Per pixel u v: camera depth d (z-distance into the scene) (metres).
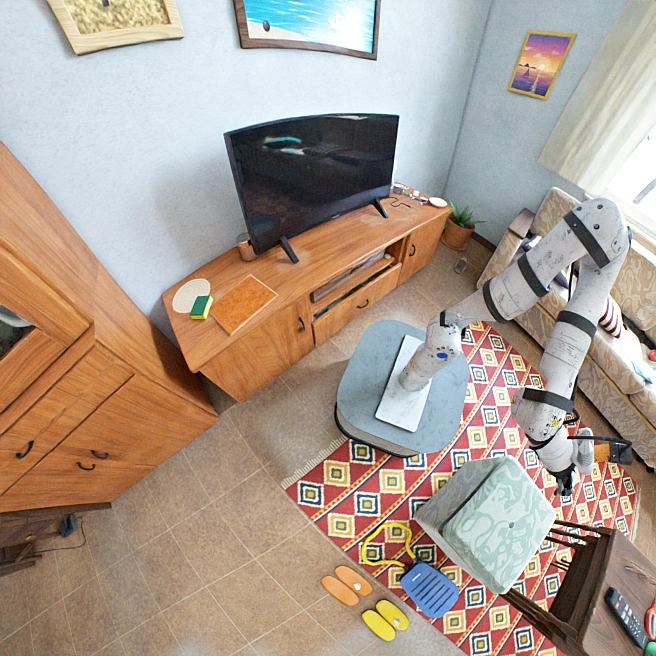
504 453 0.846
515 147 0.951
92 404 0.360
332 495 0.817
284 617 0.481
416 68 0.612
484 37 0.551
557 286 0.891
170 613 0.420
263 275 0.761
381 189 0.905
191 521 0.704
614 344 0.671
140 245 0.561
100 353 0.329
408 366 0.680
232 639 0.397
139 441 0.573
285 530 0.728
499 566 0.350
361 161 0.714
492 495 0.489
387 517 0.752
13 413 0.200
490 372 1.093
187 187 0.556
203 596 0.497
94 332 0.316
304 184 0.651
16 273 0.156
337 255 0.809
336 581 0.586
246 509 0.771
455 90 0.833
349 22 0.348
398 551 0.656
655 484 0.502
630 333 0.708
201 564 0.589
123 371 0.402
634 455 0.640
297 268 0.774
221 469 0.865
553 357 0.230
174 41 0.212
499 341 1.198
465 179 1.471
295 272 0.764
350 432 0.864
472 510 0.479
